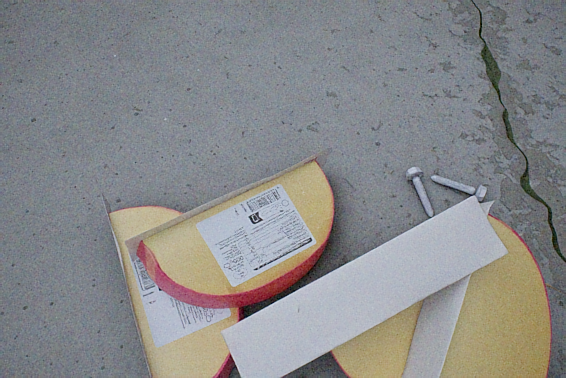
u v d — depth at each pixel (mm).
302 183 380
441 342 277
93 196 418
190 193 420
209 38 549
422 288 282
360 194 420
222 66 520
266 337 281
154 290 334
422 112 479
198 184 426
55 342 342
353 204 413
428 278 282
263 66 520
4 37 549
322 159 405
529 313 301
